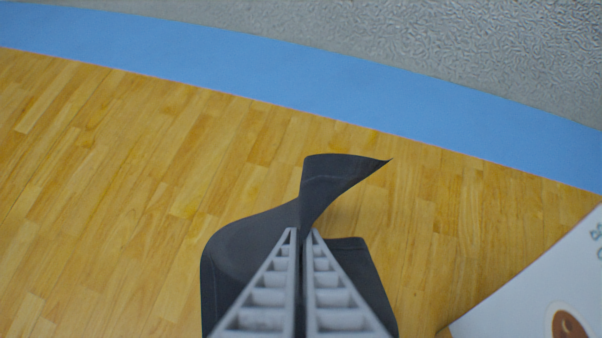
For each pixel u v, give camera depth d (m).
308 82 0.337
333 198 0.155
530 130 0.322
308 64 0.350
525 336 0.137
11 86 0.322
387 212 0.268
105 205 0.259
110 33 0.369
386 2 0.382
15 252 0.233
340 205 0.269
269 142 0.297
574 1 0.313
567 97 0.399
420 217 0.267
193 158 0.285
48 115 0.303
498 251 0.254
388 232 0.259
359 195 0.275
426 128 0.315
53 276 0.227
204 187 0.272
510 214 0.271
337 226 0.260
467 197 0.278
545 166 0.300
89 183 0.268
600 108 0.393
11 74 0.332
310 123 0.309
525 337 0.137
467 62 0.409
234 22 0.451
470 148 0.305
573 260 0.111
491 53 0.391
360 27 0.414
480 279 0.242
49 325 0.209
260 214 0.230
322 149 0.295
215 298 0.228
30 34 0.370
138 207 0.260
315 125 0.308
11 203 0.254
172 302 0.225
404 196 0.276
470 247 0.255
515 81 0.407
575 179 0.294
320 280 0.118
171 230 0.252
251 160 0.287
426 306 0.231
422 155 0.297
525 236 0.261
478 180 0.287
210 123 0.305
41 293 0.220
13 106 0.308
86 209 0.256
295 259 0.130
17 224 0.245
